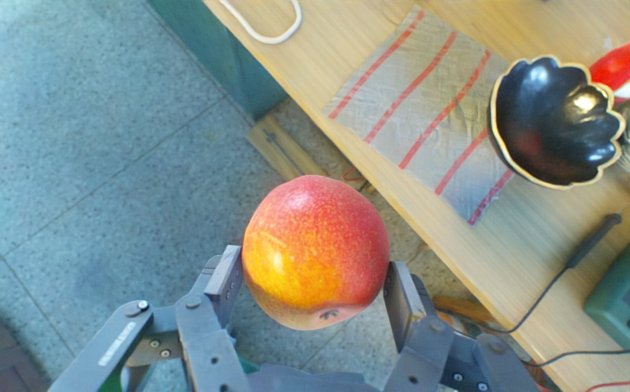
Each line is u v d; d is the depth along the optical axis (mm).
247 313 1142
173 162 1236
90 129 1240
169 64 1319
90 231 1162
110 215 1179
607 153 318
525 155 355
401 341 125
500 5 415
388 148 362
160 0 1079
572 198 366
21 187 1177
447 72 388
